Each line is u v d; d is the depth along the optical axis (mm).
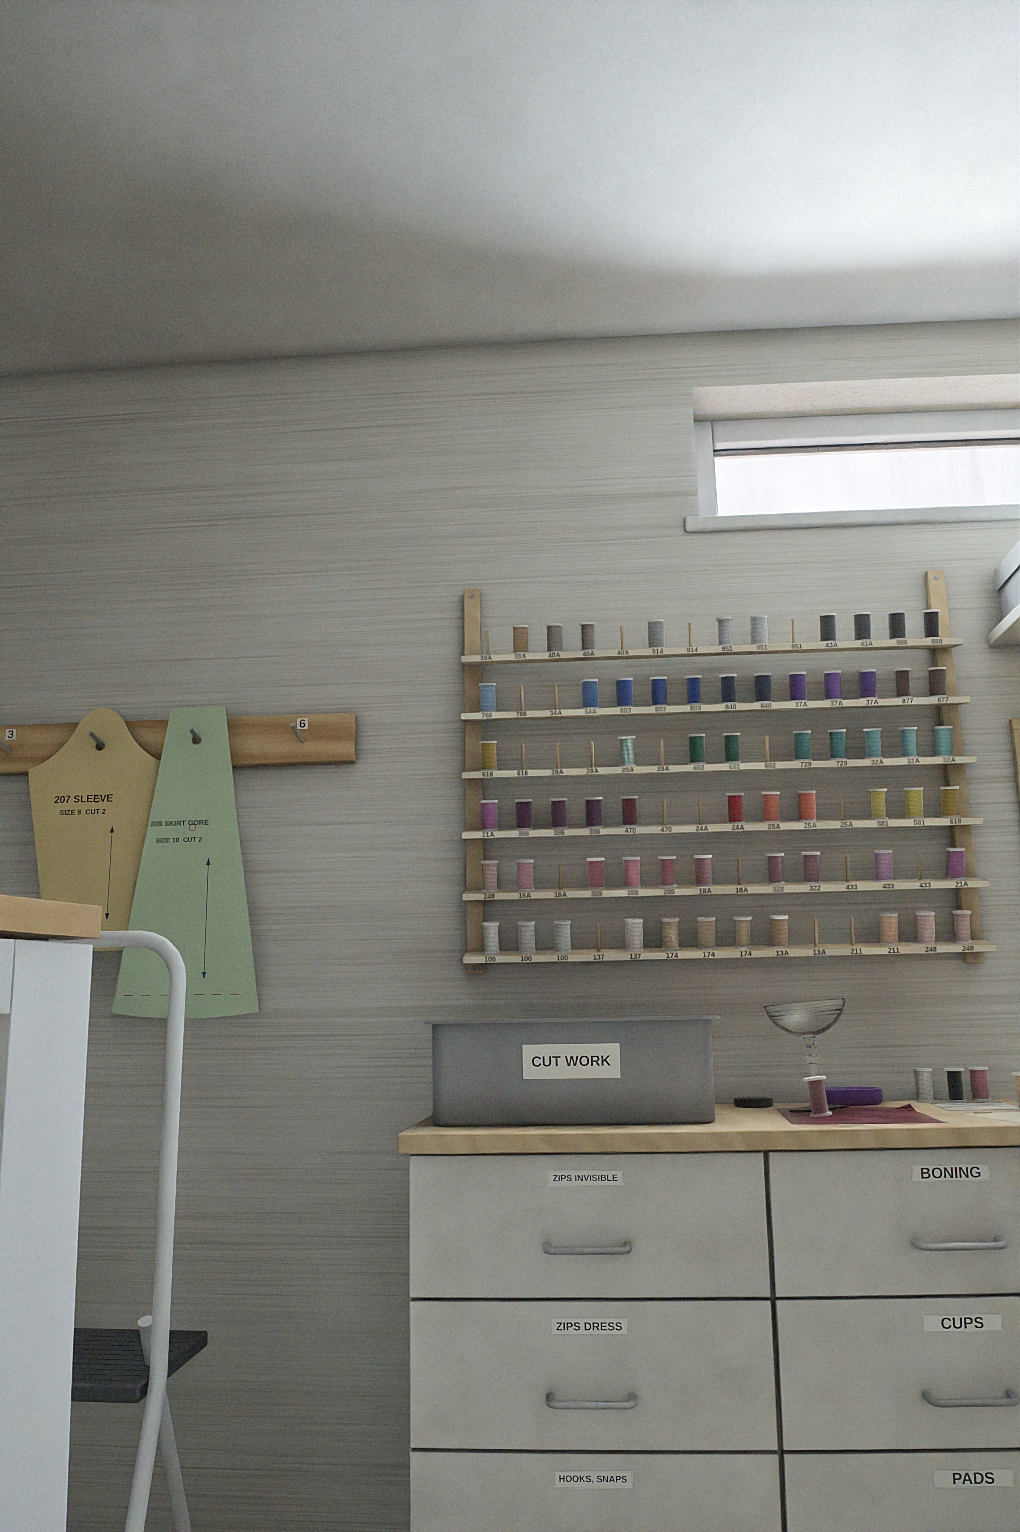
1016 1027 1849
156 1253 1406
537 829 1922
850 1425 1313
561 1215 1390
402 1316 1827
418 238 1893
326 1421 1801
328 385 2203
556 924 1876
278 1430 1803
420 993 1937
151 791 2007
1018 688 1970
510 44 1508
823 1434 1313
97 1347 1504
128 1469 1807
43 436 2230
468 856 1964
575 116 1635
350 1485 1777
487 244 1911
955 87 1581
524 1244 1386
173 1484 1472
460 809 2001
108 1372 1392
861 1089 1728
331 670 2076
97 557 2162
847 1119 1473
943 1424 1305
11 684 2120
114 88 1564
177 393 2226
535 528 2105
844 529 2058
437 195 1793
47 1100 583
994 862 1910
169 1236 1413
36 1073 579
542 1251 1383
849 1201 1367
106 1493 1801
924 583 2024
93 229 1850
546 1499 1321
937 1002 1868
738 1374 1335
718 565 2061
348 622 2093
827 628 1950
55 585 2157
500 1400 1349
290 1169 1891
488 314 2104
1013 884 1899
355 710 2055
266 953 1973
